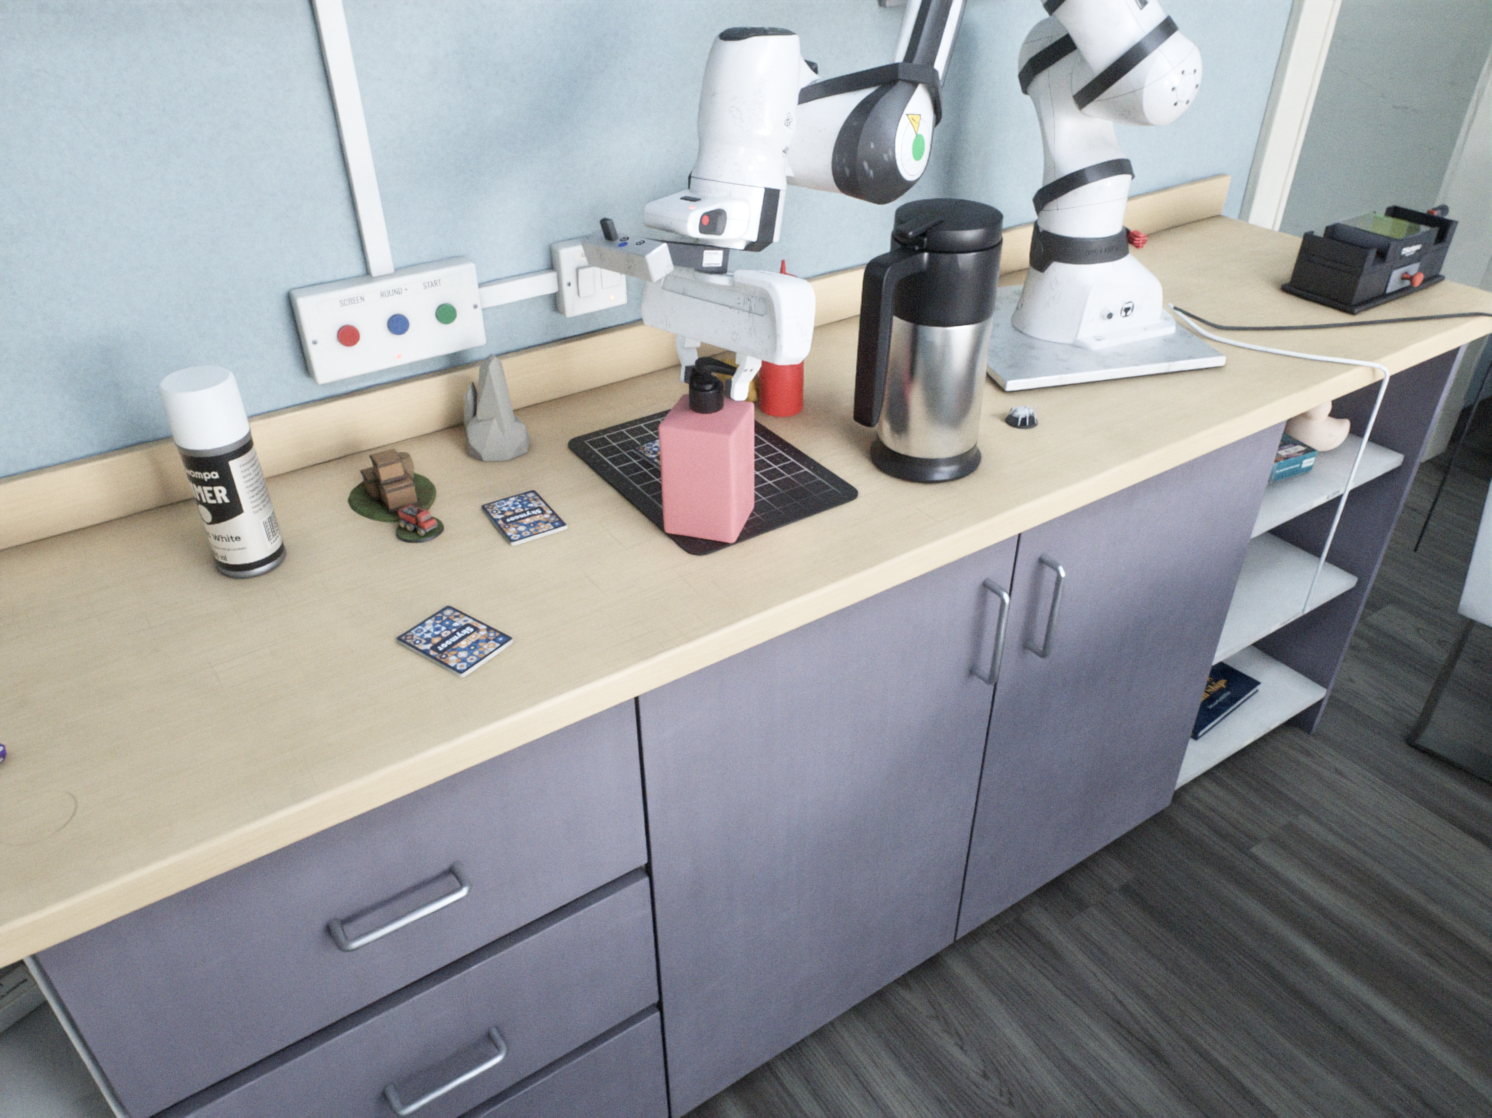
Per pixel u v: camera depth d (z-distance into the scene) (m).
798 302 0.985
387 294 1.217
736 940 1.330
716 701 1.100
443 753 0.898
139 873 0.794
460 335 1.288
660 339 1.465
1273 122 1.988
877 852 1.420
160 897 0.812
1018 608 1.334
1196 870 1.915
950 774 1.431
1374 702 2.268
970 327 1.142
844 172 0.992
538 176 1.291
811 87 1.008
